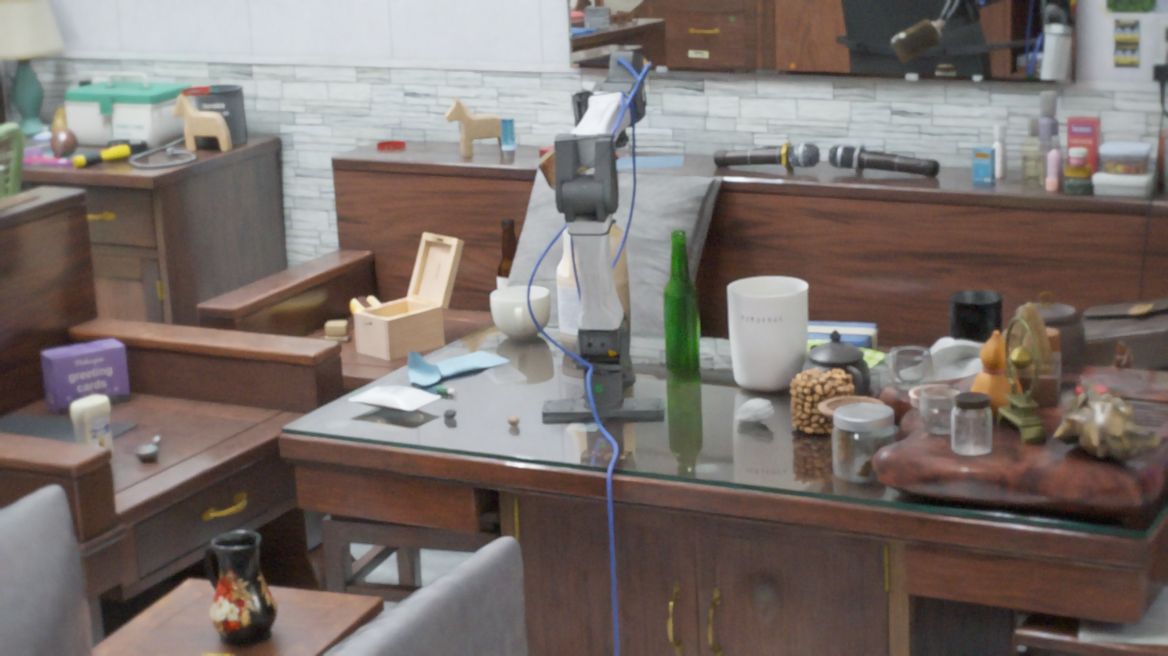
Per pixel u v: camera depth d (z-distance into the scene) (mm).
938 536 3173
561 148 3521
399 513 3624
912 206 4503
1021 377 3359
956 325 4162
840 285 4621
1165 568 3202
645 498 3382
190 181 5167
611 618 3579
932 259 4512
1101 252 4347
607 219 3542
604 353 3651
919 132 4695
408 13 5200
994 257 4451
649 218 4597
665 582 3515
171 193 5109
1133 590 3075
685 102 4928
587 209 3528
